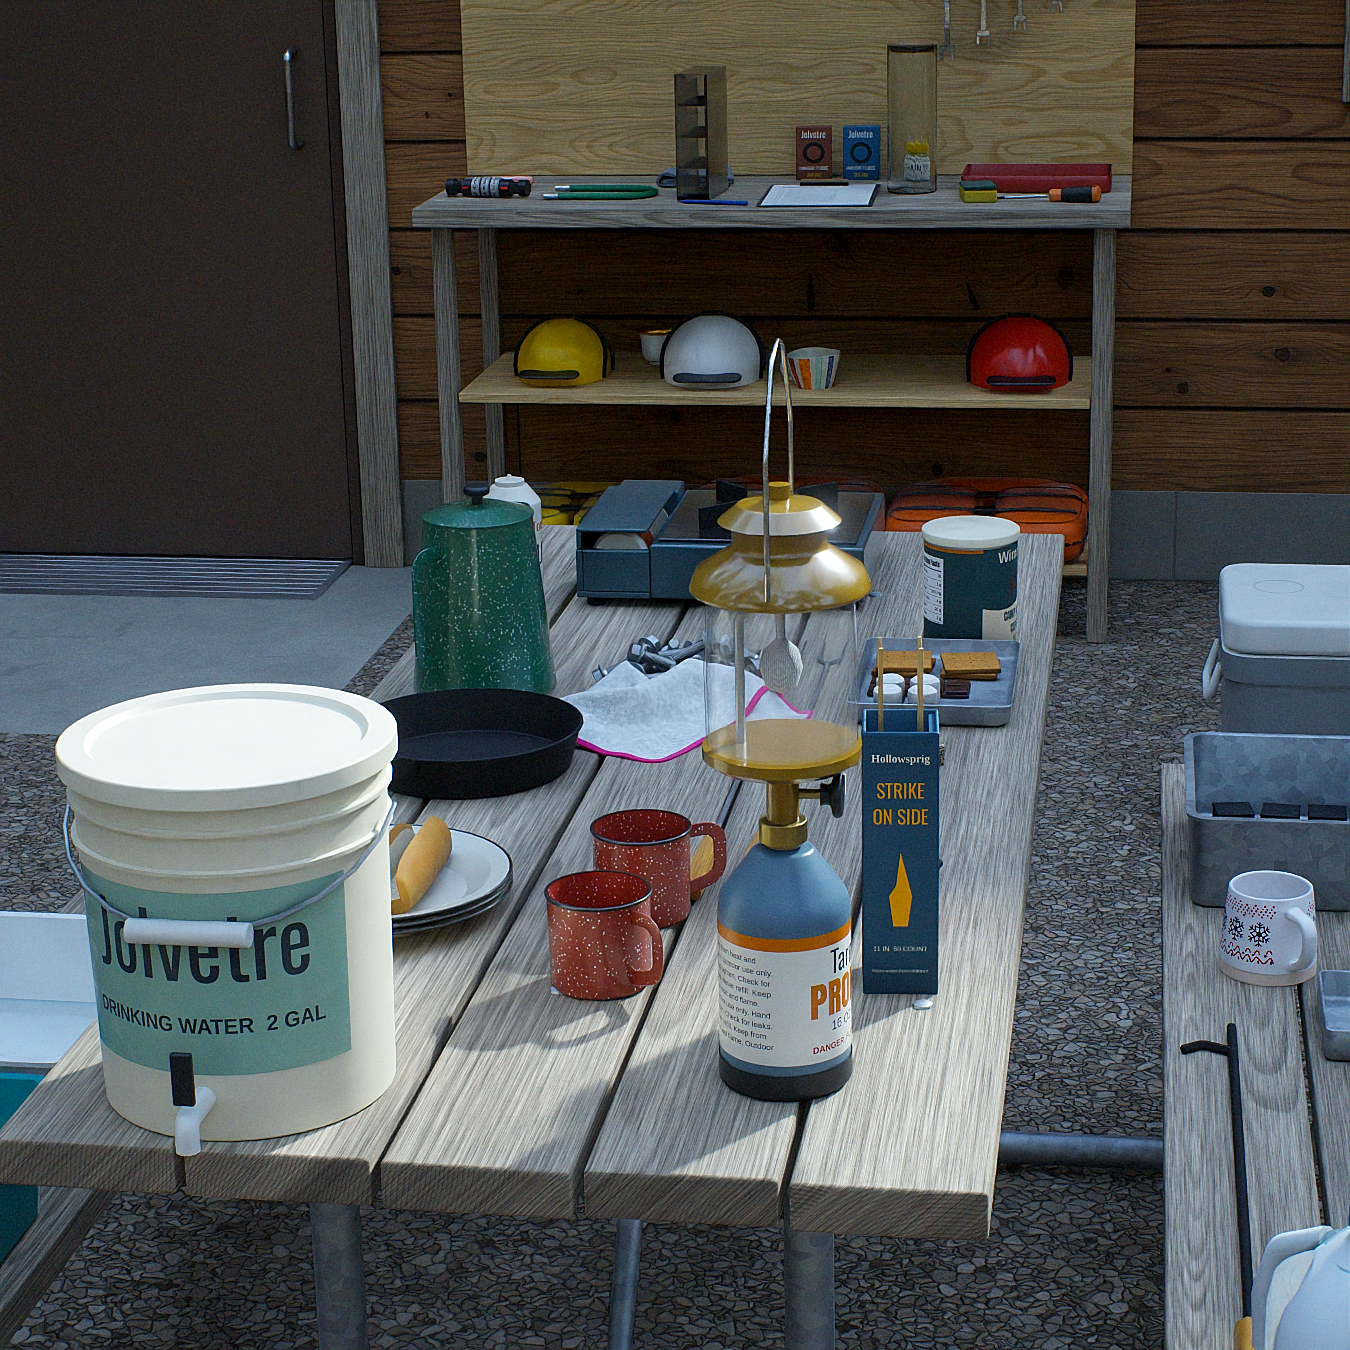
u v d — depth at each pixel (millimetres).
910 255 6142
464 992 2329
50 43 6303
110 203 6389
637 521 3410
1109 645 5807
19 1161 2088
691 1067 2177
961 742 2900
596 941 2282
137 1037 2067
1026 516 5785
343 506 6512
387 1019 2137
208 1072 2054
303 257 6356
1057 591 3437
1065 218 5554
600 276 6261
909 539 3683
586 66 6110
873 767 2245
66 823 2105
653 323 6273
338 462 6483
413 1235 3492
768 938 2077
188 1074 2008
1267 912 3037
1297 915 3022
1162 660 5701
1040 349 5768
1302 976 3060
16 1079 2597
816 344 6231
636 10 6059
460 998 2317
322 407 6451
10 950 2987
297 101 6255
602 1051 2209
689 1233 3482
